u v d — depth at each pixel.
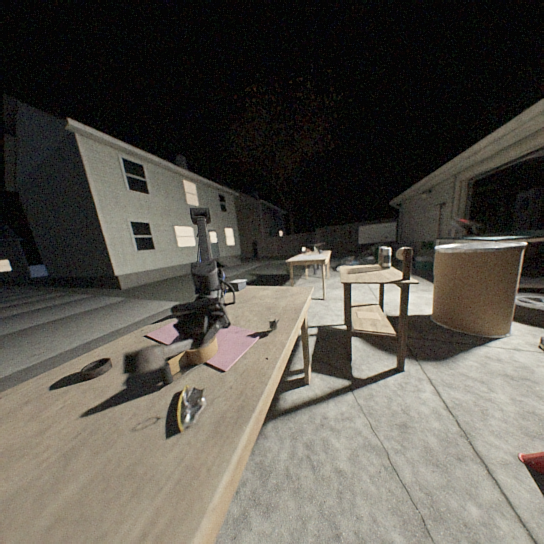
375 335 1.350
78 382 0.484
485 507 0.647
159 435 0.317
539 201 5.314
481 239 2.440
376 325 1.443
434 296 1.924
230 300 1.100
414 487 0.716
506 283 1.473
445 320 1.804
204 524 0.210
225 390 0.402
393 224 6.207
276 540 0.624
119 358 0.582
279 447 0.908
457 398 1.062
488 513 0.633
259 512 0.694
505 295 1.492
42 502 0.243
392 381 1.232
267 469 0.824
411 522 0.631
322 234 9.359
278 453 0.882
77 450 0.307
